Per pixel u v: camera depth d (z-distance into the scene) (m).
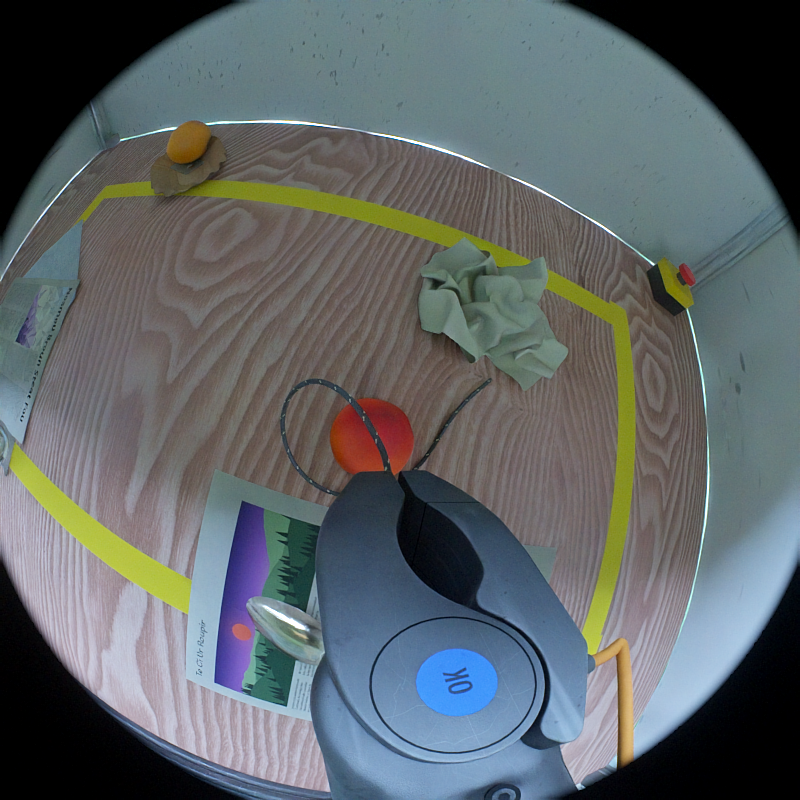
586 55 0.146
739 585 0.174
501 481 0.250
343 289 0.271
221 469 0.210
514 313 0.252
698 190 0.237
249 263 0.262
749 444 0.245
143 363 0.216
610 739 0.165
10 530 0.111
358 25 0.176
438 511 0.106
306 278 0.268
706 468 0.320
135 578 0.164
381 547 0.085
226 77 0.240
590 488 0.265
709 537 0.273
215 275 0.252
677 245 0.360
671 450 0.306
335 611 0.062
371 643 0.055
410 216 0.314
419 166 0.351
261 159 0.310
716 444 0.315
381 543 0.086
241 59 0.210
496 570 0.079
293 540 0.207
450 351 0.274
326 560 0.077
